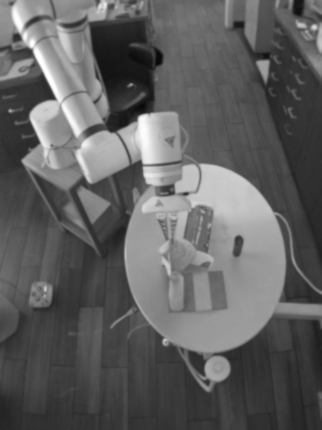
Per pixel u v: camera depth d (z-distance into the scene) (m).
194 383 1.594
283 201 2.185
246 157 2.440
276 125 2.625
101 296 1.915
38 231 2.220
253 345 1.676
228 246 1.081
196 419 1.488
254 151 2.470
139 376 1.638
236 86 2.979
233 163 2.415
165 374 1.634
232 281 1.010
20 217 2.306
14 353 1.743
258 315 0.940
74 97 0.846
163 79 3.135
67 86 0.846
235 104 2.818
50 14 0.888
